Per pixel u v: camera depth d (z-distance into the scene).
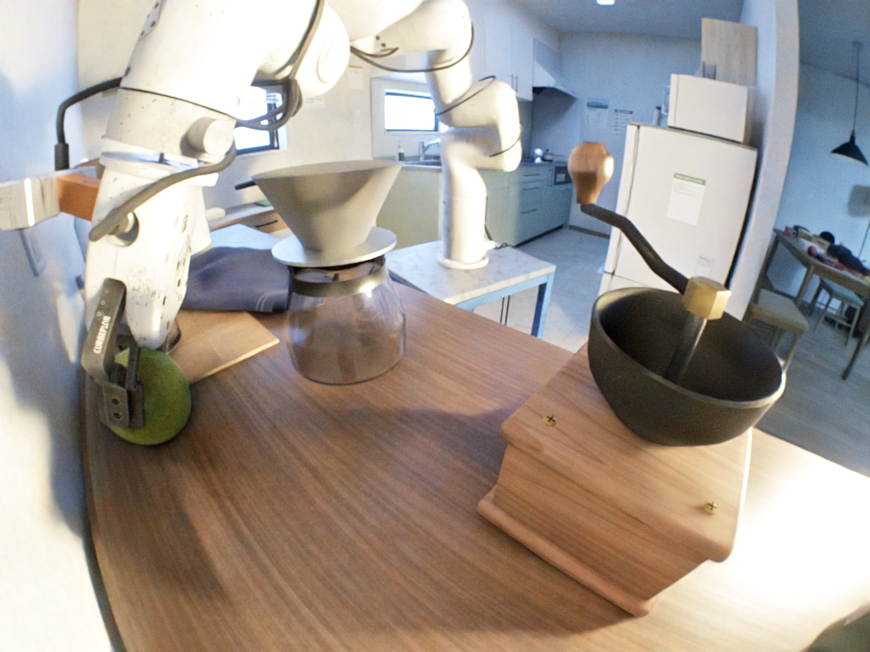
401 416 0.253
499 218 2.694
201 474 0.192
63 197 0.117
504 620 0.124
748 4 0.944
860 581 0.064
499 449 0.225
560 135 3.599
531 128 3.793
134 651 0.079
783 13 0.499
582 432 0.134
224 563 0.141
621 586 0.123
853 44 0.679
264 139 1.791
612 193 3.489
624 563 0.117
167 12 0.091
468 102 0.535
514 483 0.155
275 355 0.319
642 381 0.099
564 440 0.131
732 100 0.878
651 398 0.098
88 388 0.250
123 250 0.124
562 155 3.632
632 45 2.545
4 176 0.158
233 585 0.131
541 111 3.609
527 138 3.798
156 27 0.093
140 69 0.100
